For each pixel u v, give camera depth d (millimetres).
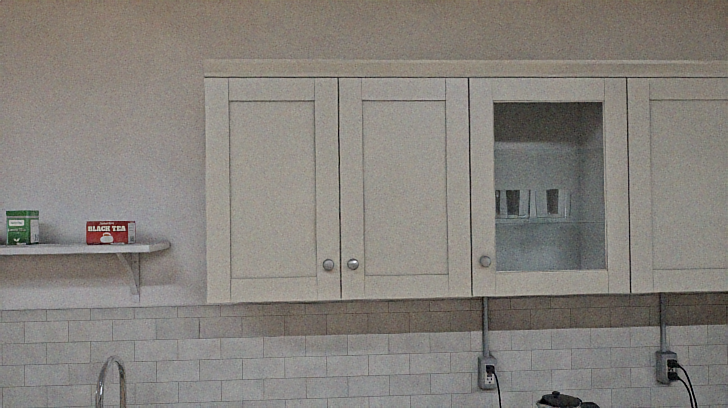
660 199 1730
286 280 1651
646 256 1717
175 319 1950
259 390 1964
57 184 1937
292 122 1665
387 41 2011
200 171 1967
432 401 2000
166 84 1963
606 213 1713
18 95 1933
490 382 1969
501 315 2019
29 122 1934
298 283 1653
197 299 1961
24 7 1938
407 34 2016
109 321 1937
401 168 1683
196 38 1971
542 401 1767
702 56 2081
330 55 1999
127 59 1956
